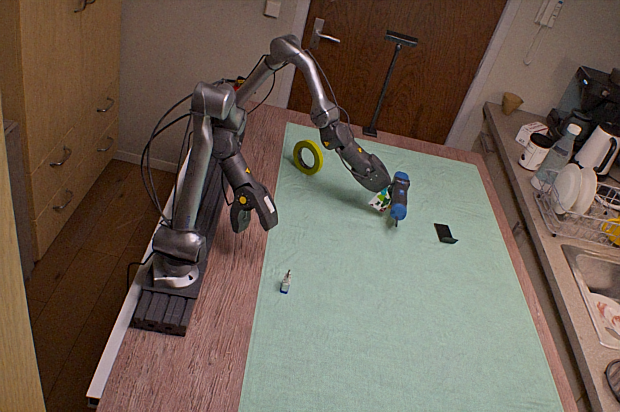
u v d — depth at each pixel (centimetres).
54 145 219.3
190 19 261.3
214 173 171.2
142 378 115.3
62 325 219.1
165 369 118.3
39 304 223.8
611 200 209.6
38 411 42.8
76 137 240.8
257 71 164.3
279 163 192.1
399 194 174.6
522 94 273.7
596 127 231.8
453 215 193.2
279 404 118.3
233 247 153.0
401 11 254.3
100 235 262.9
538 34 254.8
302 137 209.9
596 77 236.1
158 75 280.0
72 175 246.8
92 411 194.5
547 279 177.0
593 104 241.4
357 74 274.4
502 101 276.6
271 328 133.9
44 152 211.3
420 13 254.3
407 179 184.7
